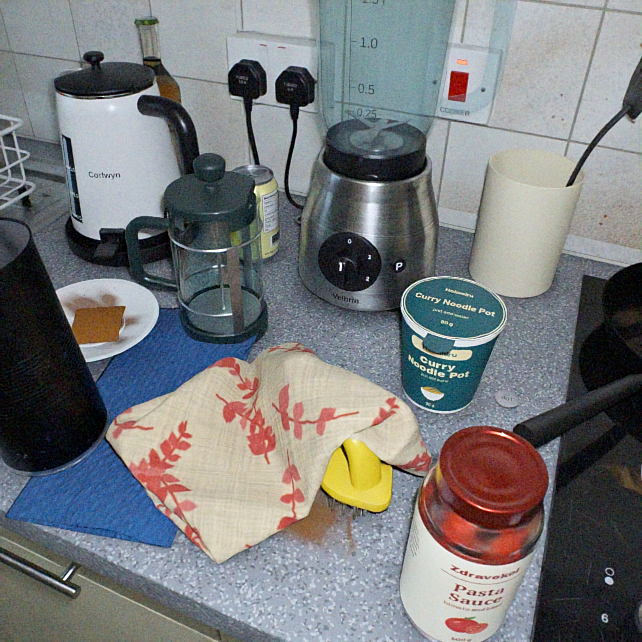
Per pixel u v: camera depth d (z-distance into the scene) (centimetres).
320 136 87.8
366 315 71.1
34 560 67.3
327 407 47.4
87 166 71.6
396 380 62.7
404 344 56.9
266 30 81.7
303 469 48.2
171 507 47.6
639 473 53.2
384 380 62.7
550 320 71.2
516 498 32.8
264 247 77.4
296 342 62.1
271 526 47.6
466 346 52.2
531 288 73.7
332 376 50.2
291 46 78.0
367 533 48.7
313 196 67.5
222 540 45.9
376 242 64.6
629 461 54.3
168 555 46.8
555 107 73.0
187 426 53.5
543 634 42.0
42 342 45.5
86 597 67.6
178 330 66.5
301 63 78.8
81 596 68.1
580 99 71.5
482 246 73.7
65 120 69.8
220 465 51.4
